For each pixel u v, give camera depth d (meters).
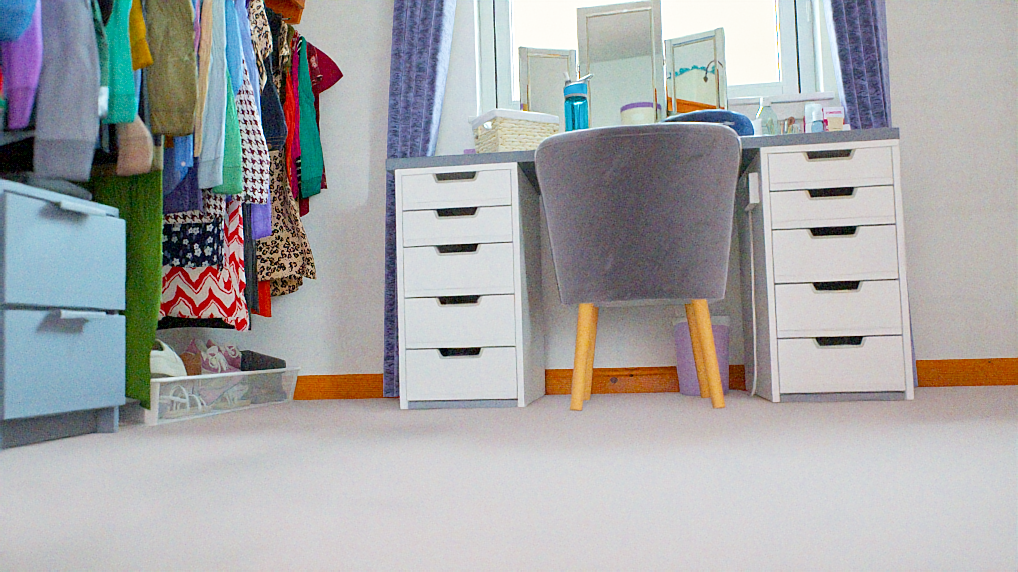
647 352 2.964
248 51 2.488
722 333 2.703
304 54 2.973
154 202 2.136
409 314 2.481
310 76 3.008
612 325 2.987
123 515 0.984
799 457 1.288
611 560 0.719
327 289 3.149
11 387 1.670
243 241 2.629
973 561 0.683
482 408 2.450
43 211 1.781
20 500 1.108
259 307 2.884
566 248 2.320
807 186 2.338
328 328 3.139
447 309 2.466
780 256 2.337
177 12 2.066
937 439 1.452
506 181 2.463
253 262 2.806
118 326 2.024
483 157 2.479
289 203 2.771
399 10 2.989
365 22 3.191
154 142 2.076
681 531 0.819
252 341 3.180
